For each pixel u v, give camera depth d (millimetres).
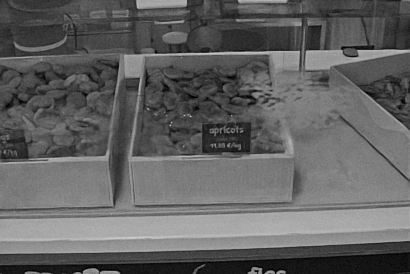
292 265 1148
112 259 1107
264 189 1058
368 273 1167
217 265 1140
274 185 1054
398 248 1122
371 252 1129
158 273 1145
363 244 1113
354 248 1117
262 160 1029
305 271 1157
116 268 1135
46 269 1131
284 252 1114
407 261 1157
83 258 1104
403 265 1162
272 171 1040
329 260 1146
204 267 1141
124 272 1140
